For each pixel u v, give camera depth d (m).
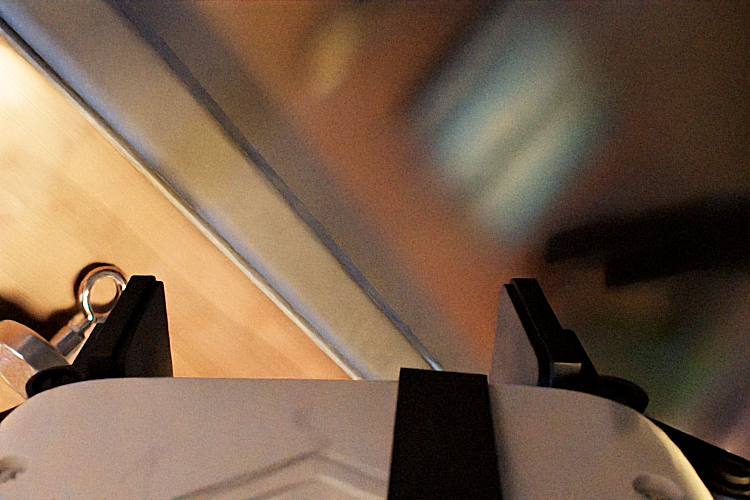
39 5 0.302
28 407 0.110
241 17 0.184
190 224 0.503
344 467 0.094
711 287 0.116
